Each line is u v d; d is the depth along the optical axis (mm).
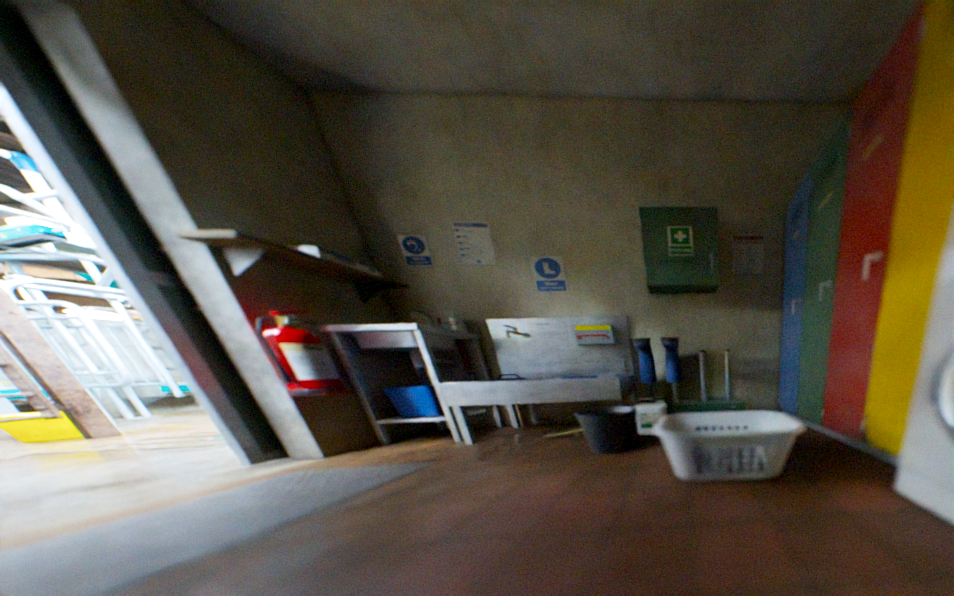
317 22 1040
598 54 1177
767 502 712
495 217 1488
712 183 1506
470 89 1303
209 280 1004
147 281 942
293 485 927
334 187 1365
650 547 548
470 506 744
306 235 1246
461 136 1372
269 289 1119
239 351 1085
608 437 1134
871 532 572
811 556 507
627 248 1578
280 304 1147
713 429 1563
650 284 1495
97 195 871
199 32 995
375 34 1083
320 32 1071
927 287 732
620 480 885
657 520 645
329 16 1024
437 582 474
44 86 811
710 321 1738
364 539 608
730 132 1440
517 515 689
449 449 1328
